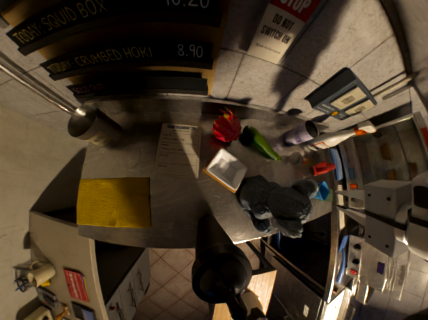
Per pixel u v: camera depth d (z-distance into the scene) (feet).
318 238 2.753
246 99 1.066
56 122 1.051
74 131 0.640
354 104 0.671
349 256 1.001
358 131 0.763
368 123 0.633
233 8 0.337
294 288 1.570
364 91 0.494
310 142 1.360
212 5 0.268
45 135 1.046
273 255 2.771
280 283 2.022
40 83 0.423
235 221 1.003
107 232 0.753
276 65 0.644
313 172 1.231
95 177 0.858
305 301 1.175
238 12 0.353
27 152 0.742
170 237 0.865
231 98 1.061
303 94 0.889
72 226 0.867
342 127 1.438
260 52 0.500
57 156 1.312
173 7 0.265
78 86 0.521
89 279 0.710
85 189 0.798
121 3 0.202
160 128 1.114
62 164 1.424
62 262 0.658
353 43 0.310
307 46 0.452
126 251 2.171
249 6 0.319
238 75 0.776
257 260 3.402
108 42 0.390
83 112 0.695
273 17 0.308
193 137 1.144
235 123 0.934
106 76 0.612
